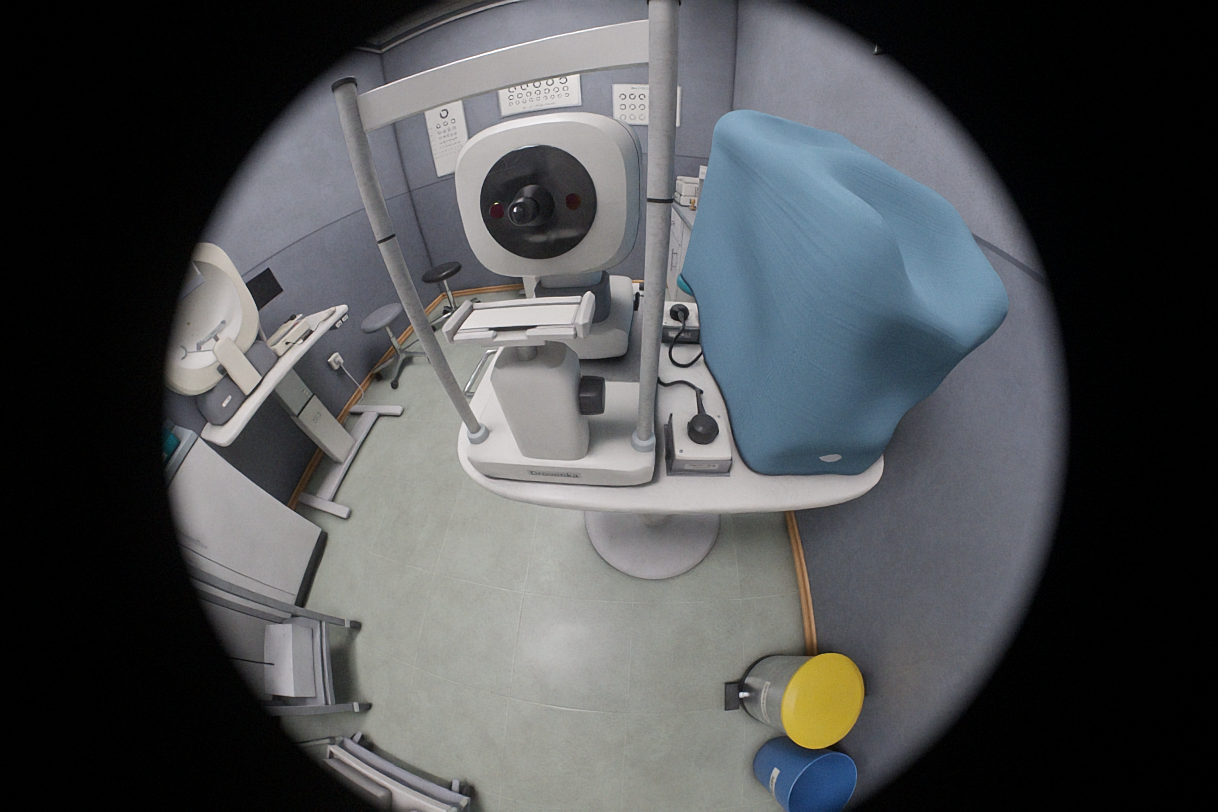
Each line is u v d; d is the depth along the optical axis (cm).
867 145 42.7
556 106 132.1
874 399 25.1
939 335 16.5
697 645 80.0
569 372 27.3
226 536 42.4
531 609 89.1
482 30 77.4
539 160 20.2
